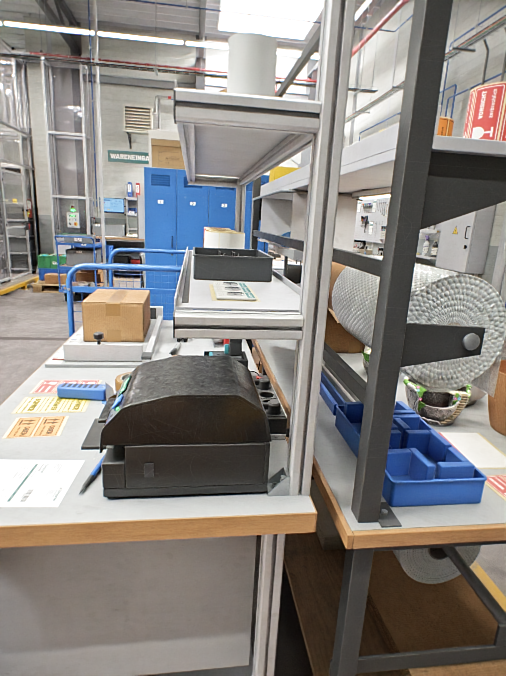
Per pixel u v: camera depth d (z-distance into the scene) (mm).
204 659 988
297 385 752
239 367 918
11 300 6719
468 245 4620
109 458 759
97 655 946
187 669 990
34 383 1258
